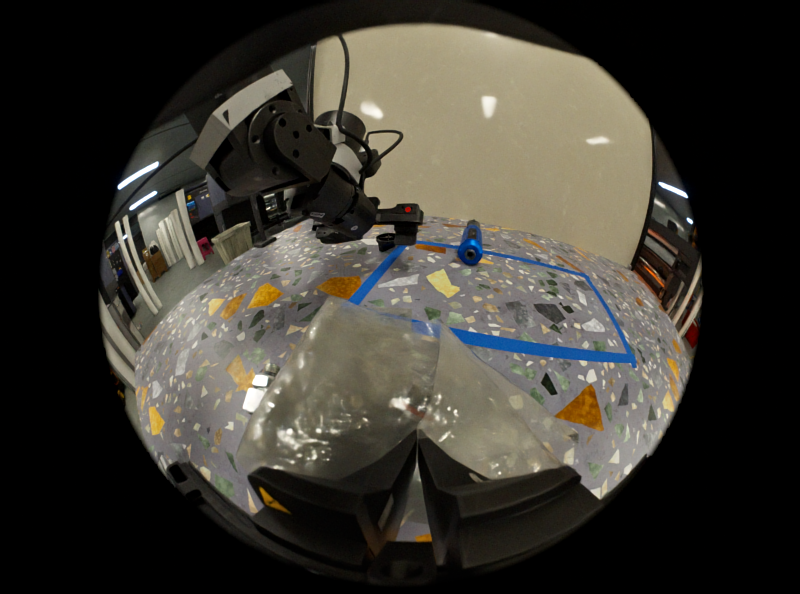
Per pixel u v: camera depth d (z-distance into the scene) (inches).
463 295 9.44
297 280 11.05
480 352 6.54
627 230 11.05
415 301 9.16
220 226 89.39
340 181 5.56
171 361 4.36
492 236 17.04
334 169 5.16
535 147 12.81
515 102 10.16
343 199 6.08
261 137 2.20
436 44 7.09
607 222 12.71
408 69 10.89
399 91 13.44
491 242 15.65
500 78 8.56
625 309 7.06
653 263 43.03
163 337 5.44
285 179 3.35
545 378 5.10
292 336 7.28
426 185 20.70
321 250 14.79
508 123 12.37
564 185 13.74
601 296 8.62
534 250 14.68
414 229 8.95
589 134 7.71
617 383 3.52
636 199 7.76
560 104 7.35
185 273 87.36
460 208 21.03
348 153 5.29
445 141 16.51
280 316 8.30
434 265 12.06
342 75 12.39
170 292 63.55
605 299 8.31
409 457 2.11
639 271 56.32
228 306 8.84
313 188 5.02
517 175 15.88
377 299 9.35
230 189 3.34
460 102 12.66
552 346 6.21
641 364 3.33
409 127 16.54
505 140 13.89
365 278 10.96
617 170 7.89
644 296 7.79
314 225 10.18
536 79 6.47
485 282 10.37
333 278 11.08
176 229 67.69
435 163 18.62
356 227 8.02
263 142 2.39
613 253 14.09
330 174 4.96
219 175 2.57
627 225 10.72
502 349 6.52
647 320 5.39
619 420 2.15
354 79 12.83
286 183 4.34
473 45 5.88
